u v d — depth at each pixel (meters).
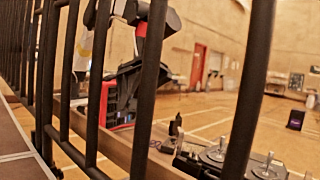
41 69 0.659
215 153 0.419
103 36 0.394
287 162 2.628
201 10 7.925
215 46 9.308
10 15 1.228
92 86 0.405
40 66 0.656
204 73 8.990
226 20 9.714
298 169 2.423
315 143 3.562
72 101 0.797
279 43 11.149
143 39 0.456
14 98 3.632
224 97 8.390
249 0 11.664
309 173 0.381
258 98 0.198
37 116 0.679
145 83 0.300
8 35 1.247
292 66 10.700
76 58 0.761
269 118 5.406
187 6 7.209
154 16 0.287
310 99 8.492
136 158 0.317
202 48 8.655
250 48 0.197
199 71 8.814
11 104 3.507
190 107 5.598
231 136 0.215
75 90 0.830
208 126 4.022
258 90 0.197
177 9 6.831
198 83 8.630
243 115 0.203
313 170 2.408
